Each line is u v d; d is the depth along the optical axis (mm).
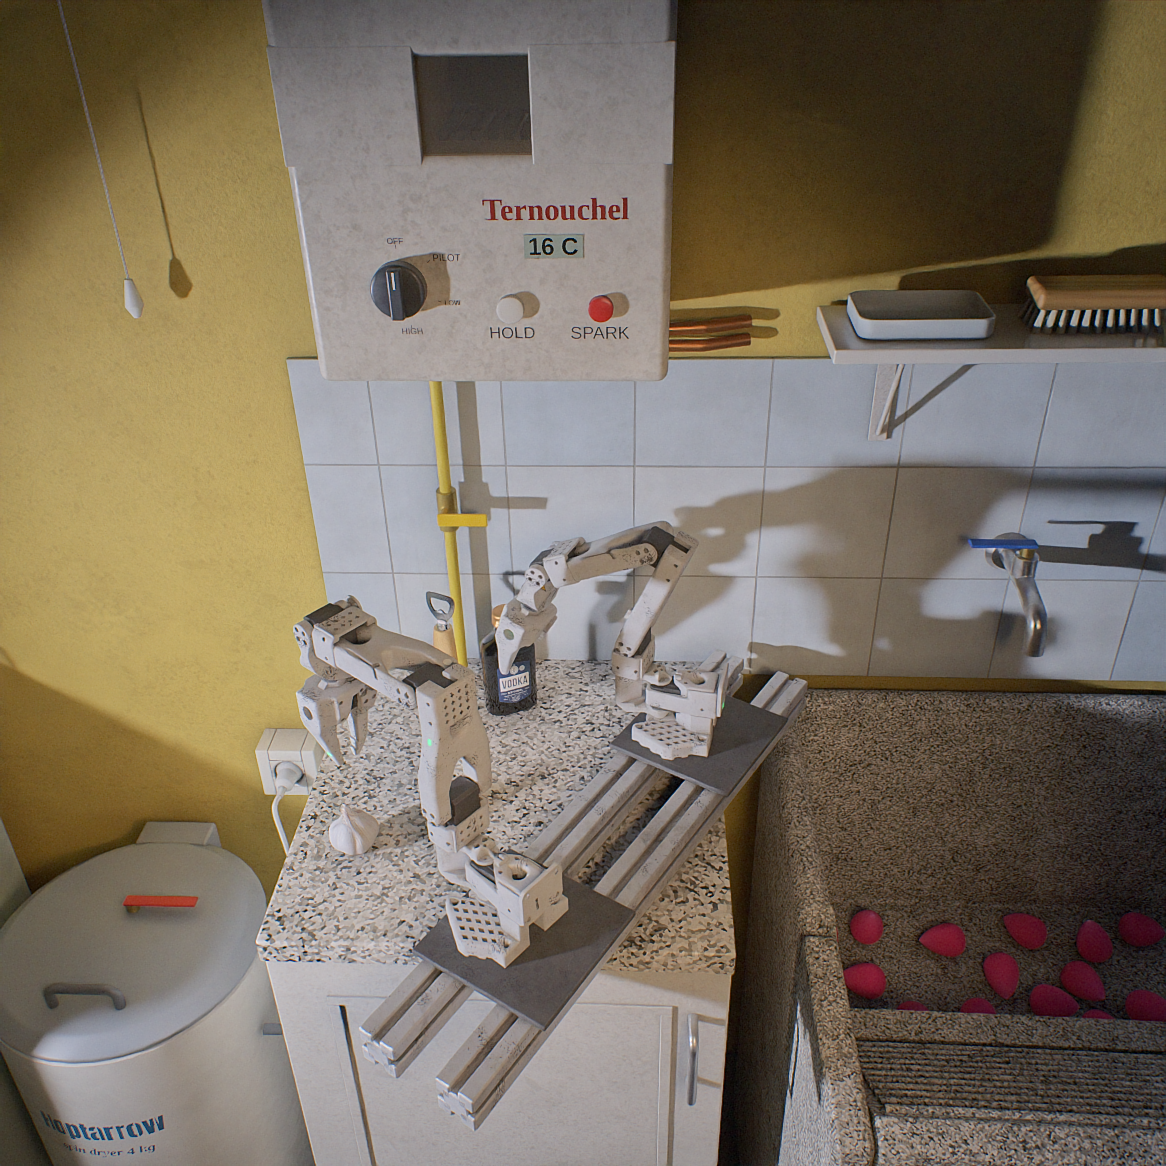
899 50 1059
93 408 1304
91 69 1107
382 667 963
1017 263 1159
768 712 1281
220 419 1302
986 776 1469
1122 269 1157
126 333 1252
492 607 1414
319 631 998
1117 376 1209
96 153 1108
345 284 979
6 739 1589
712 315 1204
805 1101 1086
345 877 1147
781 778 1309
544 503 1330
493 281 971
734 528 1334
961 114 1086
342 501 1343
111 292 1228
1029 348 1066
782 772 1315
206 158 1146
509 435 1284
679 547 1137
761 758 1271
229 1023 1386
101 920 1436
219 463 1334
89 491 1364
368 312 992
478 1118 910
